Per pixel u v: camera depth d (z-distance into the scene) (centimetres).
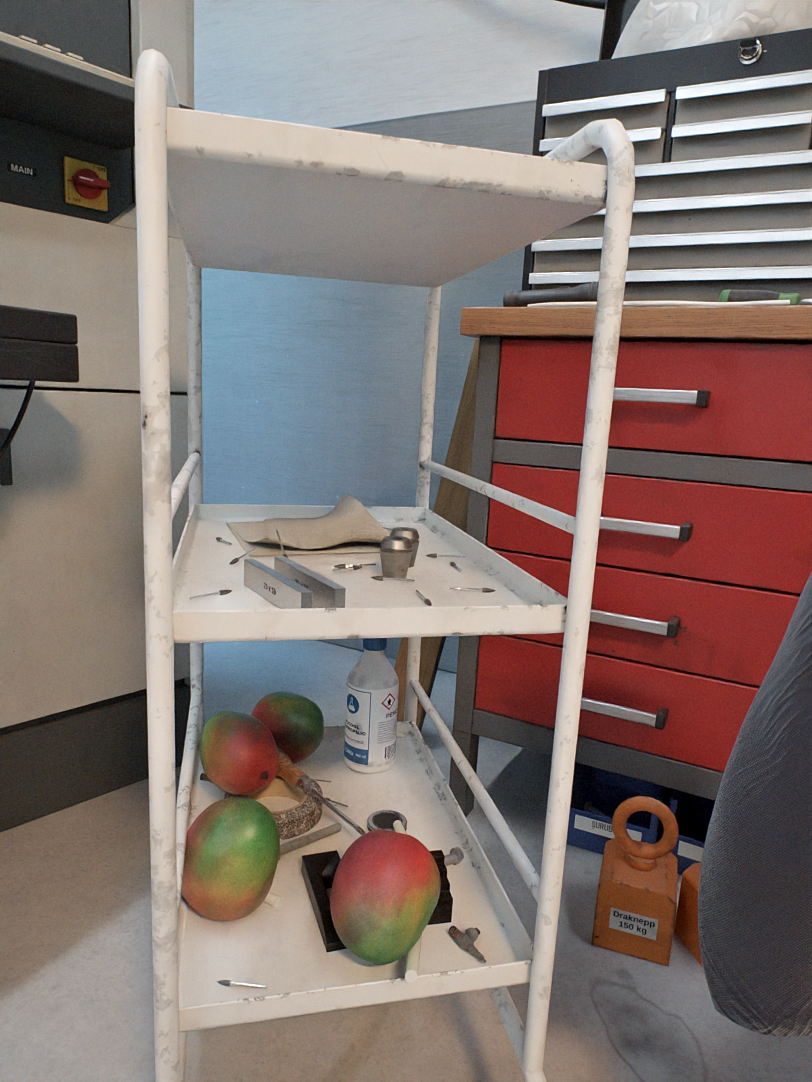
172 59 114.4
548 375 109.5
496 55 165.2
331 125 186.8
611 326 54.1
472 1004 89.4
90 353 113.0
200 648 105.0
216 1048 81.7
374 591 69.4
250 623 54.5
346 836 87.8
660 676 108.7
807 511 96.4
